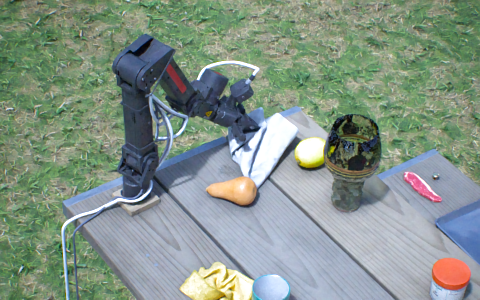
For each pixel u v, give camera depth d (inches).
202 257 110.56
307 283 108.70
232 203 116.16
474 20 193.74
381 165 166.07
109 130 169.11
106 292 146.21
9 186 159.57
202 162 120.44
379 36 189.16
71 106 172.74
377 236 113.63
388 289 108.71
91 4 192.33
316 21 191.48
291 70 181.47
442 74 182.42
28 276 147.59
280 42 186.76
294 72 181.13
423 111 175.45
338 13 193.46
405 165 138.96
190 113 113.74
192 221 114.05
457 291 105.98
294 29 189.55
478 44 188.00
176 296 106.82
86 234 112.97
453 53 186.64
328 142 111.39
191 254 110.79
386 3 196.26
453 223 131.81
